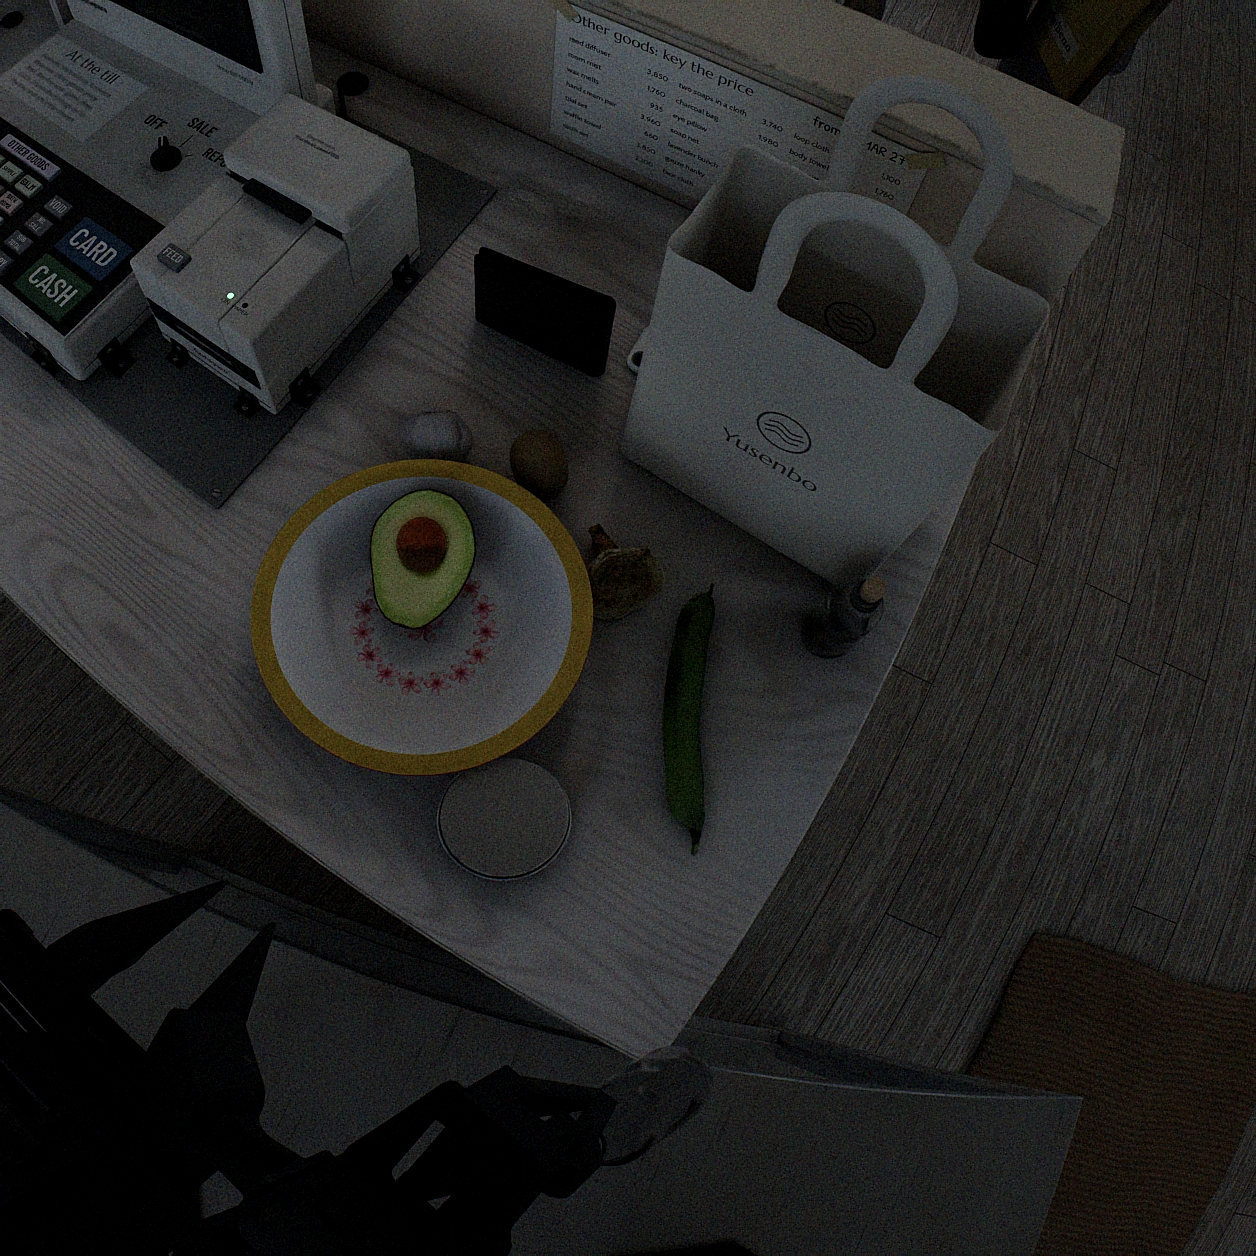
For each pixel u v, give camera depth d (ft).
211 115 2.946
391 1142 0.680
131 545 2.237
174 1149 0.698
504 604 2.064
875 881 3.598
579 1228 1.206
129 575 2.183
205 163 2.814
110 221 2.686
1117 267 5.887
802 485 1.873
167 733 1.912
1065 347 5.531
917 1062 2.877
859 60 2.303
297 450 2.397
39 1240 0.969
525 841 1.633
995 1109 1.214
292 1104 1.468
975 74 2.241
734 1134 1.323
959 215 2.206
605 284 2.669
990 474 5.035
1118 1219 1.862
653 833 1.688
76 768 4.354
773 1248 1.092
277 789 1.819
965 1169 1.123
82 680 4.702
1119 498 4.758
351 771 1.841
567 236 2.792
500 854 1.618
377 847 1.721
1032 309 1.594
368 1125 1.428
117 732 4.498
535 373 2.499
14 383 2.573
